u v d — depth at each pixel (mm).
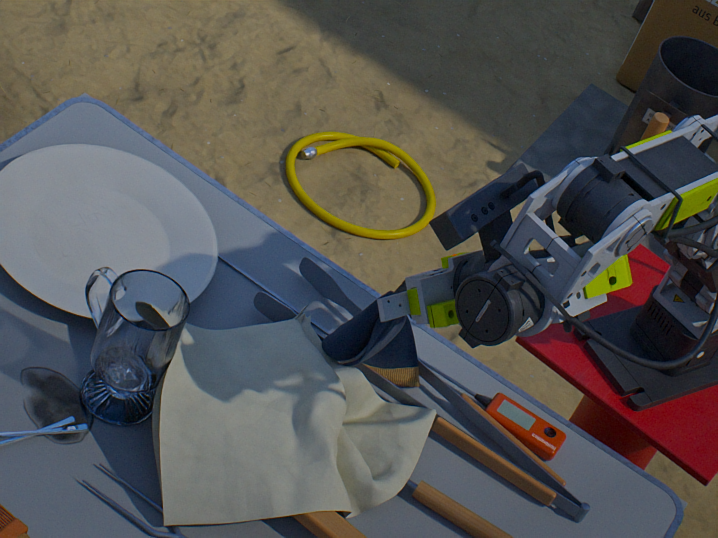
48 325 1600
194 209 1764
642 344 1913
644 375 1880
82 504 1449
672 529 1645
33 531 1408
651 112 3059
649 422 1837
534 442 1665
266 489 1477
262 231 1803
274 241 1797
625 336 1923
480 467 1635
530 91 3373
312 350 1613
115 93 2963
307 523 1481
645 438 1825
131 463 1503
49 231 1687
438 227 1468
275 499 1474
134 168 1785
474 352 2743
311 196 2917
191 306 1683
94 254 1682
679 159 1527
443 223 1463
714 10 3328
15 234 1661
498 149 3191
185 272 1695
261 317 1703
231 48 3174
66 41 3029
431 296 1503
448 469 1620
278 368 1597
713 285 1748
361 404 1628
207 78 3078
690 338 1855
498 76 3378
